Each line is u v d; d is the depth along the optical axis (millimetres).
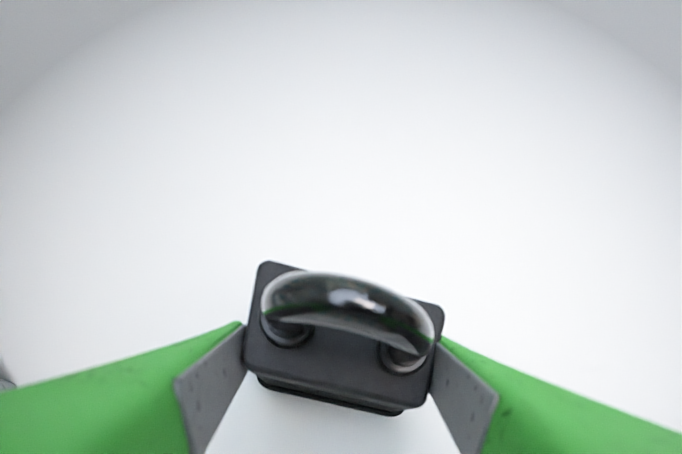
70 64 133
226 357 91
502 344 159
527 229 155
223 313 147
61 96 134
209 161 141
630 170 157
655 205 159
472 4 144
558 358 162
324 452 156
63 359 143
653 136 156
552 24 148
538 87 150
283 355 102
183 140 139
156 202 141
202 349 81
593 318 161
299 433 154
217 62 138
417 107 146
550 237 156
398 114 146
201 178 141
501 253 155
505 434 65
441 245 152
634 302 162
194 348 79
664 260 162
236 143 141
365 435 157
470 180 151
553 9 147
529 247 156
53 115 135
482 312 156
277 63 140
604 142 154
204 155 141
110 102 136
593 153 154
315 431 155
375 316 72
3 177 135
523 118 150
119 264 141
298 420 154
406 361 94
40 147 135
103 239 140
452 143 149
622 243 159
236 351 101
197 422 72
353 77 143
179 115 138
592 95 152
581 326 161
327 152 145
